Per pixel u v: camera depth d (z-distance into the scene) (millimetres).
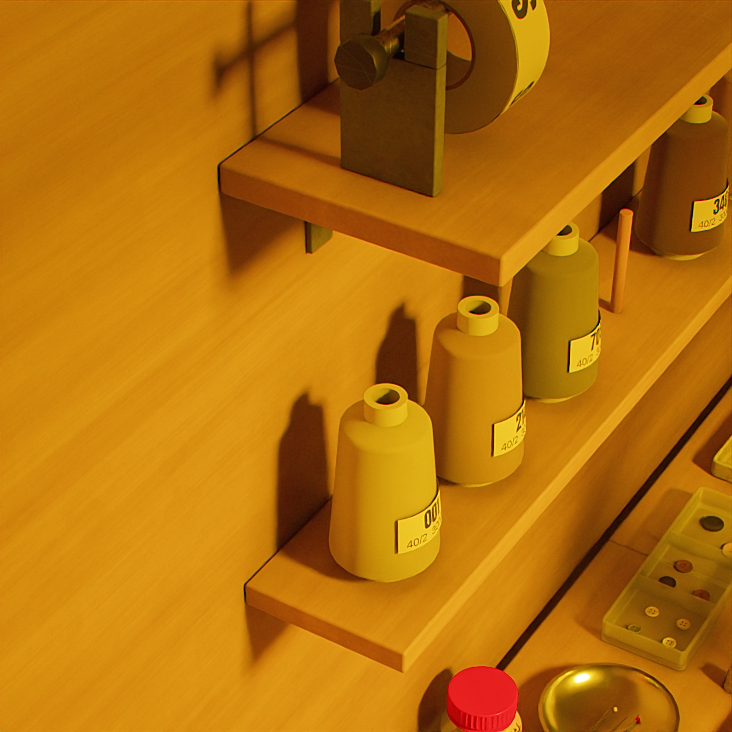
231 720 1052
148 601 914
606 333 1173
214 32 770
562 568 1488
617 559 1514
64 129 708
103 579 868
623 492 1556
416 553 980
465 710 1283
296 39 829
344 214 791
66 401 783
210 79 782
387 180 800
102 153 736
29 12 661
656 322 1184
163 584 921
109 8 701
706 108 1166
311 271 929
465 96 797
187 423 880
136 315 805
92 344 784
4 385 740
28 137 690
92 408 803
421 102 763
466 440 1025
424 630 975
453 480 1045
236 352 895
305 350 957
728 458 1607
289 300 921
